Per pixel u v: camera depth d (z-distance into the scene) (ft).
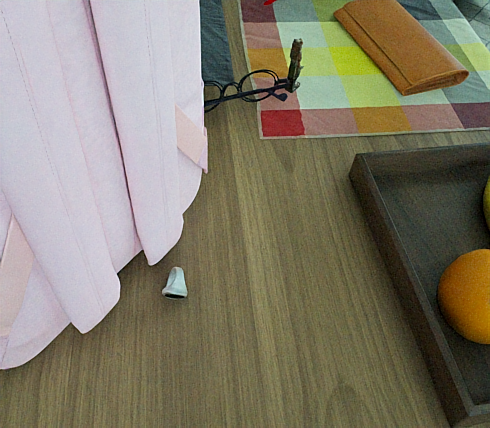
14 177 0.808
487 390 1.263
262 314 1.380
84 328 1.250
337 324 1.374
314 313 1.391
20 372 1.244
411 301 1.359
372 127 1.905
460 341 1.346
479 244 1.558
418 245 1.543
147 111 1.008
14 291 1.008
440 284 1.329
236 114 1.917
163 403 1.215
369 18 2.262
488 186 1.626
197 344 1.315
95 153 0.988
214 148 1.790
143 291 1.406
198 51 1.204
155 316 1.359
